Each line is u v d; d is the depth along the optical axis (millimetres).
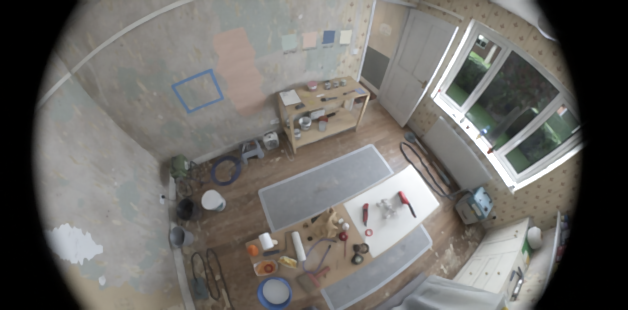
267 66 1647
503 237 1036
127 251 789
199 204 1956
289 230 1164
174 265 1308
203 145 2105
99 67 636
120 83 884
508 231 1029
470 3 845
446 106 1964
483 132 1446
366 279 1450
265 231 1803
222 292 1332
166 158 1903
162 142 1680
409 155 2416
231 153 2454
